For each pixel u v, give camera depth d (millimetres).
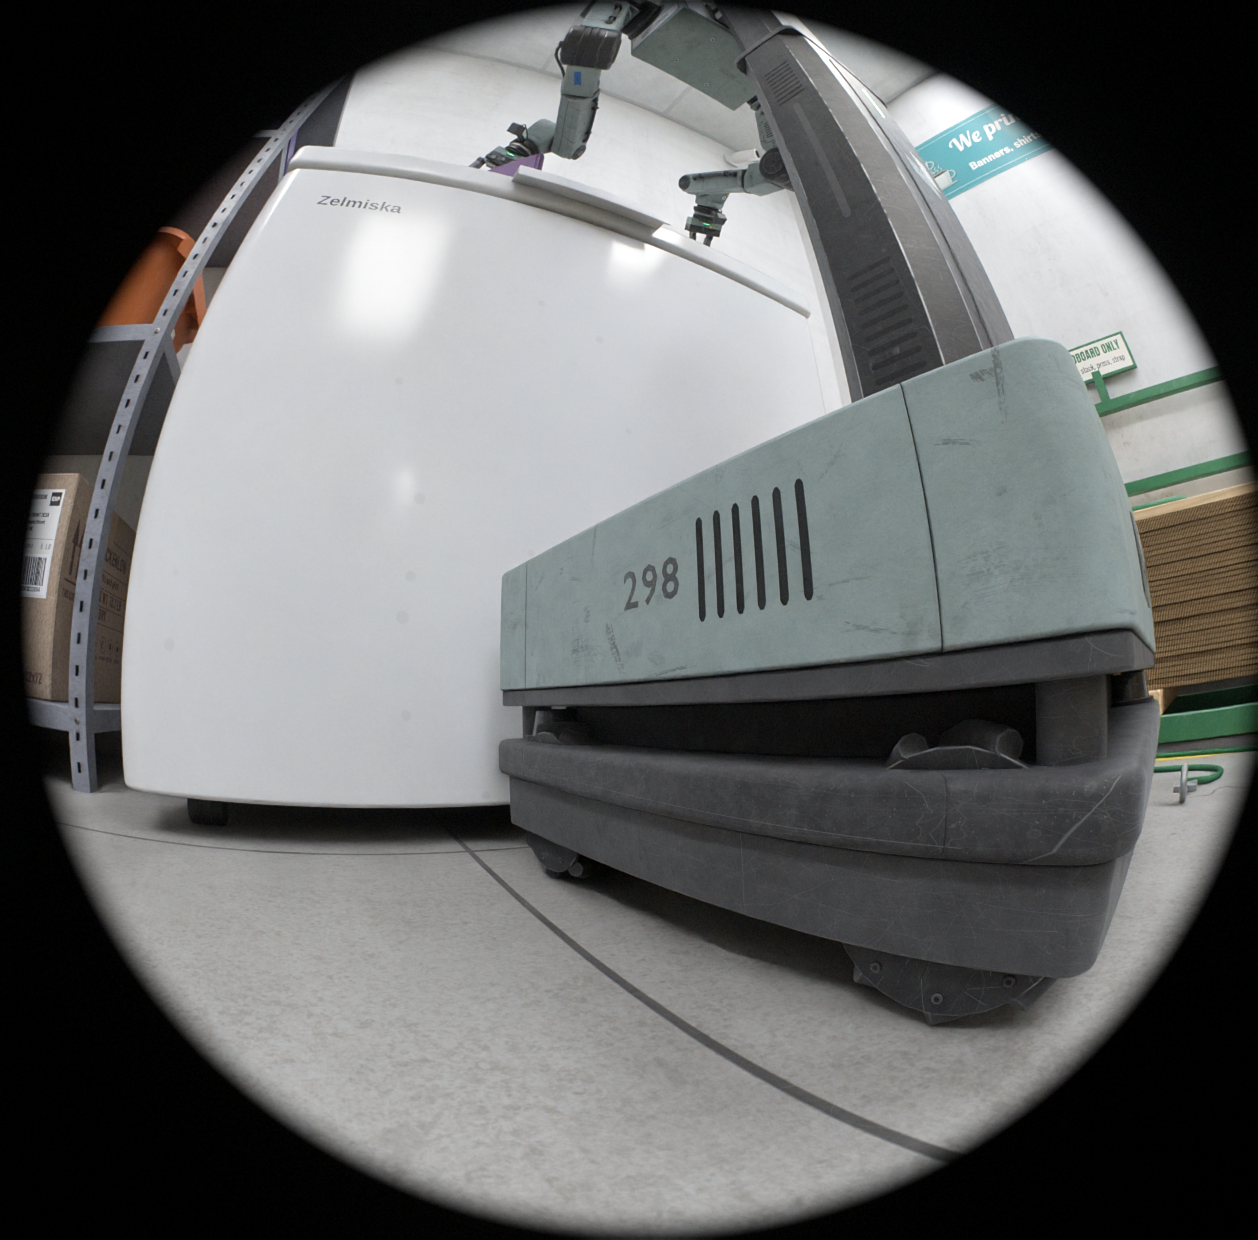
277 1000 151
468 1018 176
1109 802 106
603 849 316
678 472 649
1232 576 458
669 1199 78
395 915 283
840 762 219
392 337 484
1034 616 133
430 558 486
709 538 253
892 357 281
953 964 140
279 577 409
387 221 485
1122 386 959
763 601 224
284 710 397
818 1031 164
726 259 770
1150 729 171
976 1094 97
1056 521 128
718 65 606
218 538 379
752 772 220
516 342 560
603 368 615
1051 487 129
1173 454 851
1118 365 942
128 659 320
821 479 203
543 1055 155
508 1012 186
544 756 367
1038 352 129
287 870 326
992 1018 139
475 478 519
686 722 322
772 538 222
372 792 428
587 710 413
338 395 450
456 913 301
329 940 227
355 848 422
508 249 568
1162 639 578
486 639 505
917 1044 138
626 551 307
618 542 314
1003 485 142
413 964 220
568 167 1396
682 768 255
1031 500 134
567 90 583
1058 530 127
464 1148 94
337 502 444
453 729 476
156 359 456
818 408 820
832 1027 165
